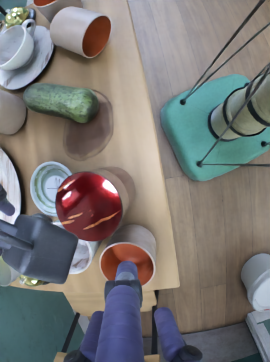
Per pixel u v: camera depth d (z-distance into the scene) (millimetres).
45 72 315
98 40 297
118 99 308
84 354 75
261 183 1000
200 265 1082
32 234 64
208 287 1092
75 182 205
